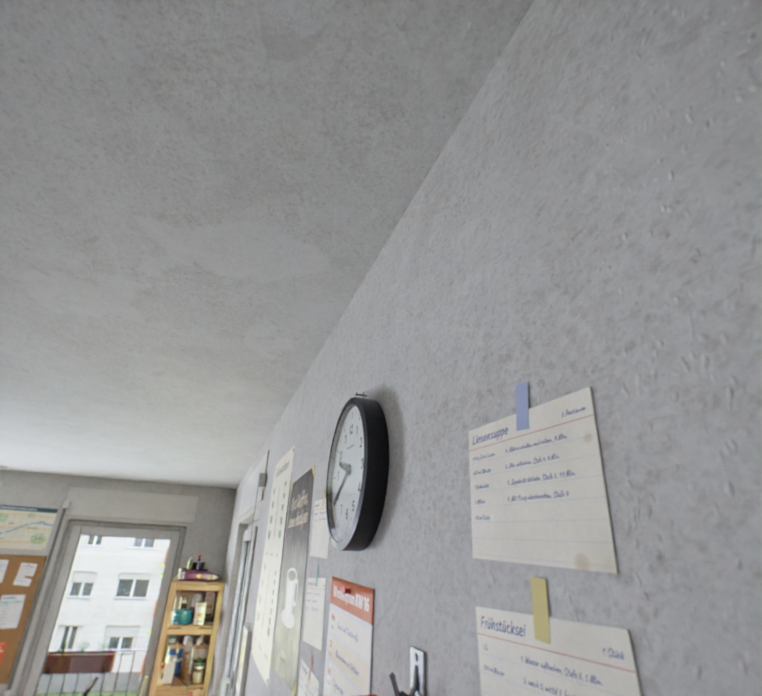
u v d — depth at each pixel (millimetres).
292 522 1167
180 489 3929
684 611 208
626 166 289
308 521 991
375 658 526
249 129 590
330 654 682
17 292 1003
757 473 190
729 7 240
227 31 479
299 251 824
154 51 502
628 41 308
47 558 3452
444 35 475
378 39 481
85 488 3700
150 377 1473
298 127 584
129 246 832
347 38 481
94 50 504
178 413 1854
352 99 545
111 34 487
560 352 317
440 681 389
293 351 1234
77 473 3590
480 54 491
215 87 538
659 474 231
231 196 703
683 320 233
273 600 1235
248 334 1149
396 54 494
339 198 698
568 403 300
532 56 426
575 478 282
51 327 1160
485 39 477
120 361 1356
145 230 787
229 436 2190
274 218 745
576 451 286
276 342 1186
